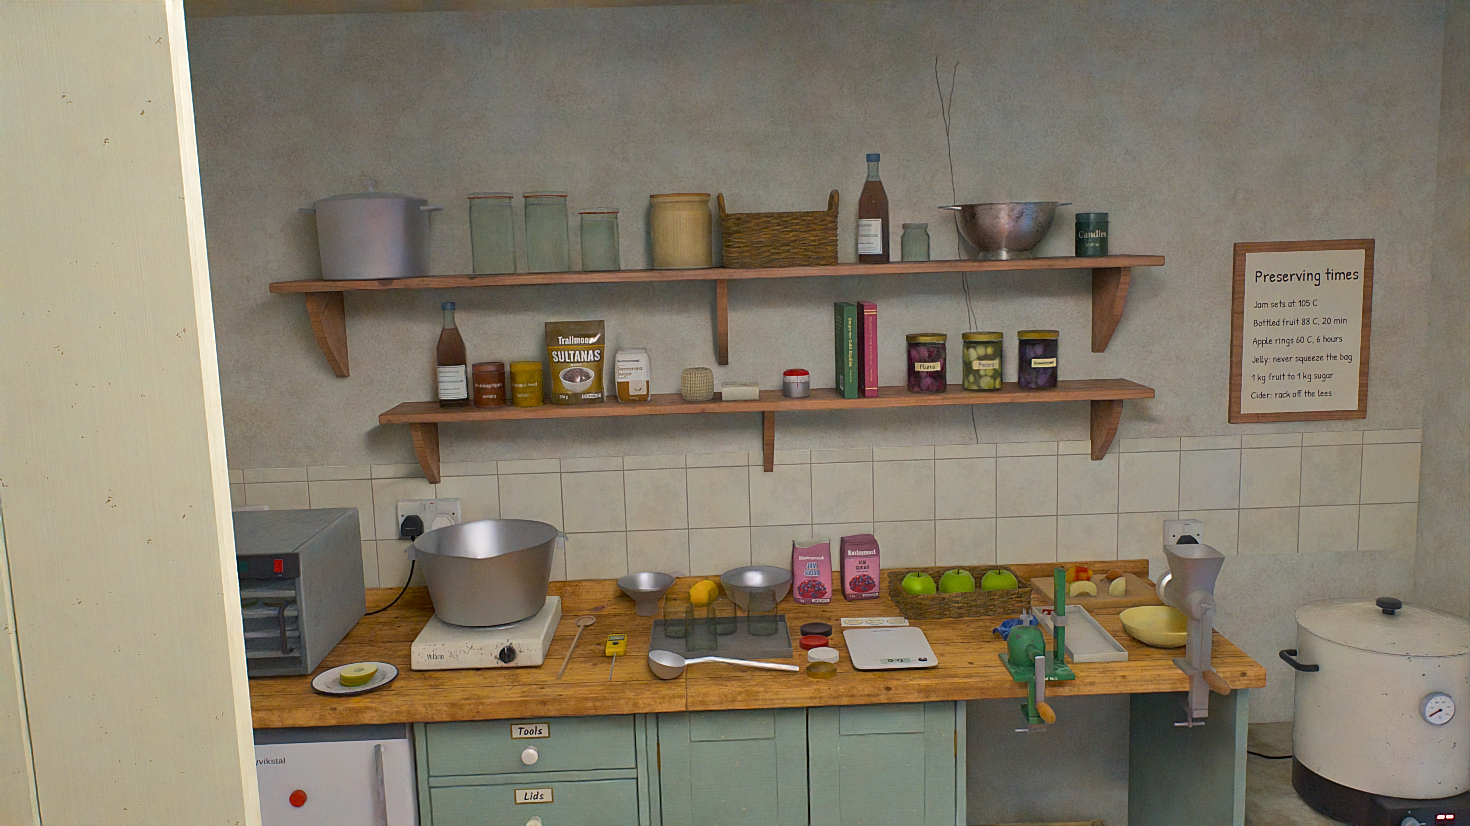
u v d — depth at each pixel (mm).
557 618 2567
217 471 865
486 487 2764
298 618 2302
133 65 821
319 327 2546
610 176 2676
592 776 2277
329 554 2455
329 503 2757
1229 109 2699
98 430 861
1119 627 2488
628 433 2764
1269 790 2566
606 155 2669
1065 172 2708
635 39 2634
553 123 2655
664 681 2259
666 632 2533
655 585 2717
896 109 2675
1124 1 2656
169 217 835
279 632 2310
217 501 867
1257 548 2847
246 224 2666
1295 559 2862
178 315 846
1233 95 2695
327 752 2236
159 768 899
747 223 2505
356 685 2263
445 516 2717
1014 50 2664
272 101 2628
